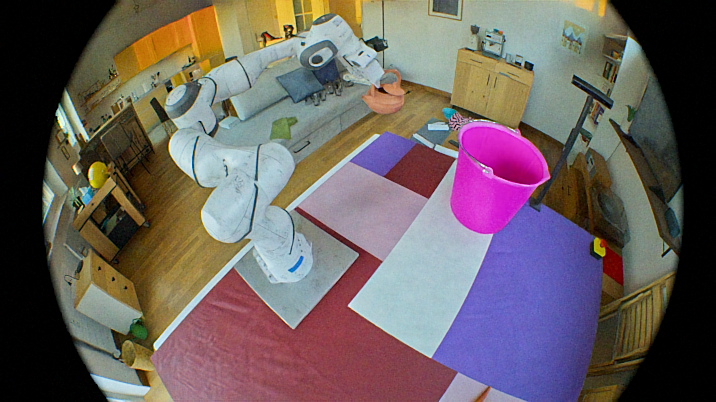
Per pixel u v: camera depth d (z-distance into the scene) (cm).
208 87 47.2
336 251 73.2
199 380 43.2
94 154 144.0
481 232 74.8
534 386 38.8
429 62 296.6
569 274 60.5
